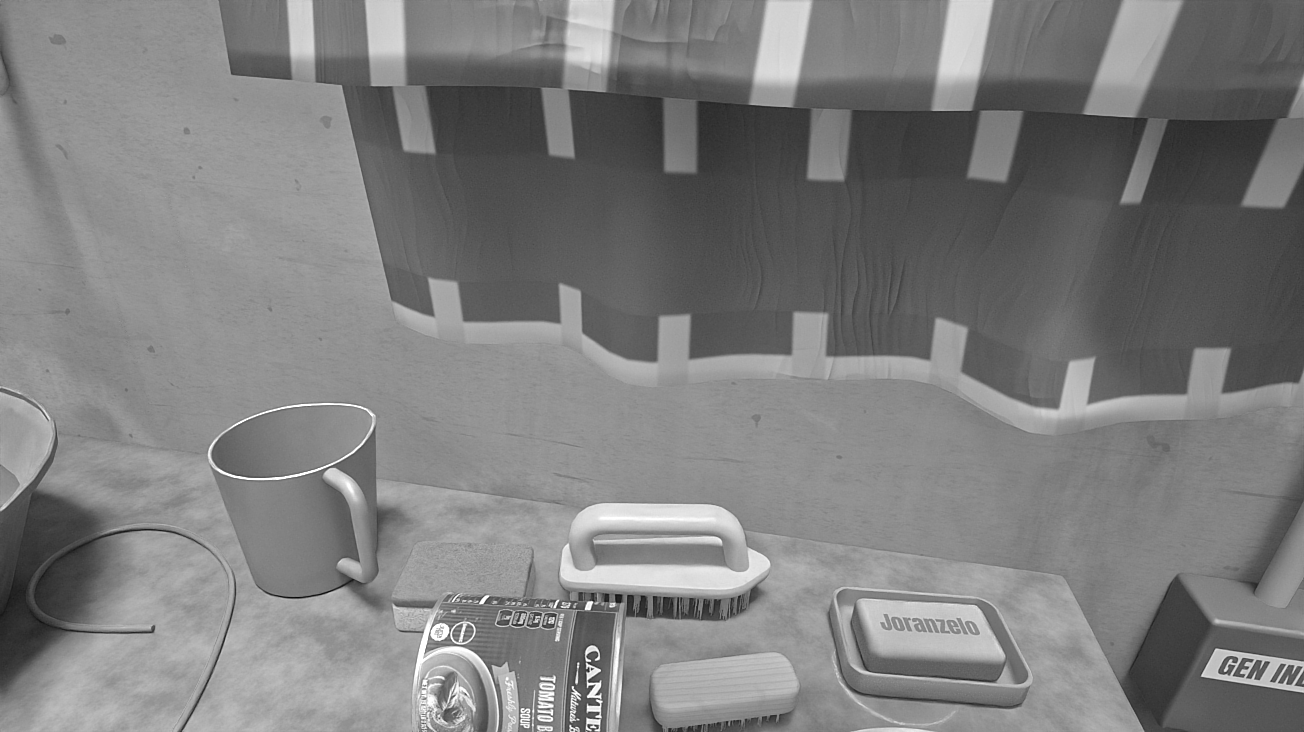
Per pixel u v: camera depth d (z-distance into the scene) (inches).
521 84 6.93
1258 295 9.22
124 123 22.59
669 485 24.97
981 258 9.24
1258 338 9.56
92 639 19.50
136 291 25.31
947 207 9.34
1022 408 9.24
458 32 6.80
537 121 9.79
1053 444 21.89
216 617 20.40
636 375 10.19
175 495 25.45
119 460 27.27
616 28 7.04
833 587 22.64
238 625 20.17
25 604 20.53
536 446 25.23
